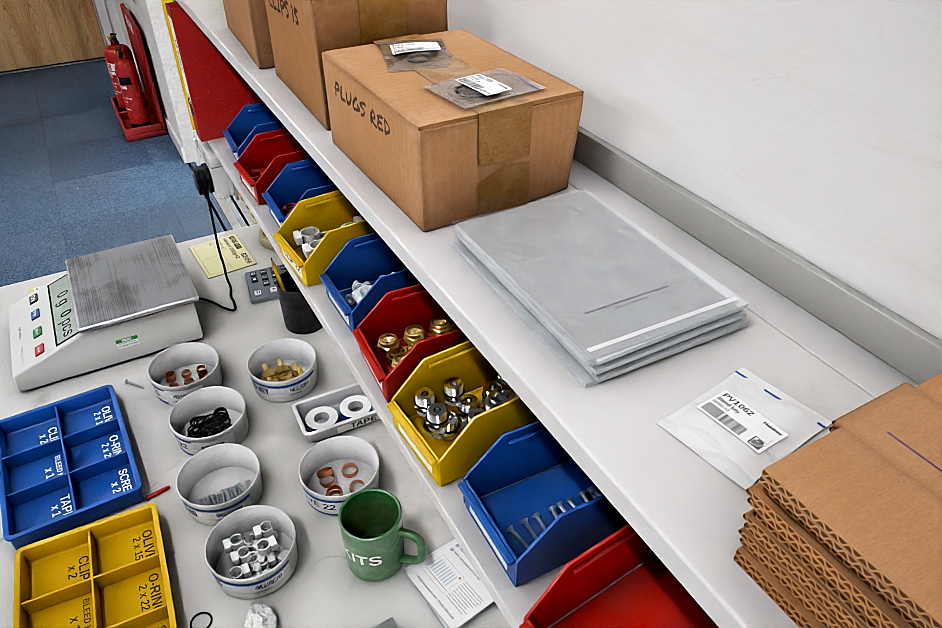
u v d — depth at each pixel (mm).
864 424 316
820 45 440
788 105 473
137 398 1235
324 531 1021
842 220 463
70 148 4161
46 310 1324
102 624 905
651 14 558
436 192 557
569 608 586
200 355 1290
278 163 1120
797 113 469
